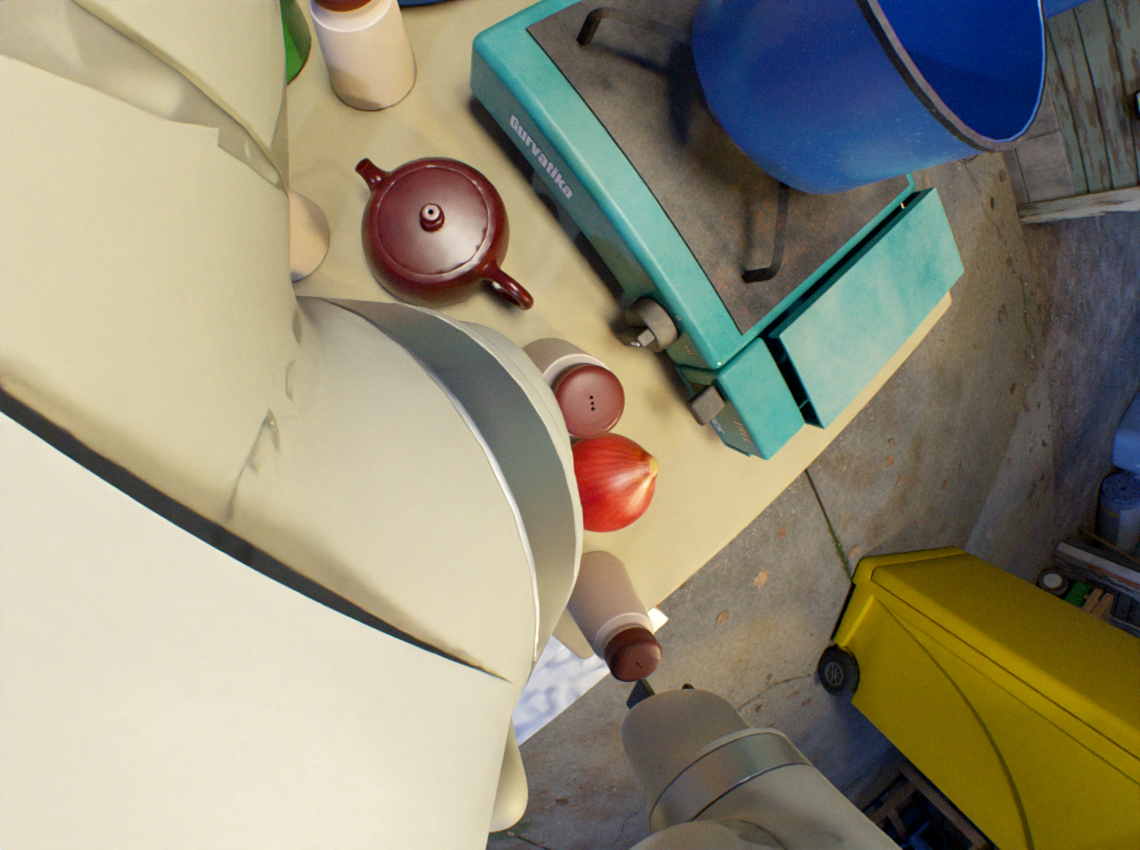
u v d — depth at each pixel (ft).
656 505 1.218
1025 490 6.066
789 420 0.974
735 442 1.083
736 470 1.261
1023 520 6.301
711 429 1.208
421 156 0.875
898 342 0.962
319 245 0.818
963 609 3.681
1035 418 5.673
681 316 0.861
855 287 0.891
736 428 1.011
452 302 0.895
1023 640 3.078
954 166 4.066
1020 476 5.887
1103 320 5.956
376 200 0.726
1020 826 2.407
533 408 0.212
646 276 0.845
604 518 0.931
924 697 3.720
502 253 0.862
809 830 0.342
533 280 1.004
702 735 0.555
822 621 5.039
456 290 0.834
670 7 0.688
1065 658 2.756
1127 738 1.871
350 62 0.641
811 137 0.542
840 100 0.449
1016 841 2.391
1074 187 3.694
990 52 0.468
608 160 0.747
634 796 5.026
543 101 0.693
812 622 4.983
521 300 0.847
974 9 0.456
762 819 0.371
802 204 0.855
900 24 0.574
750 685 4.970
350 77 0.687
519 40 0.653
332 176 0.836
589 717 4.415
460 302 0.975
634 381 1.120
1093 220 5.236
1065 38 2.802
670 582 1.295
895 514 4.960
